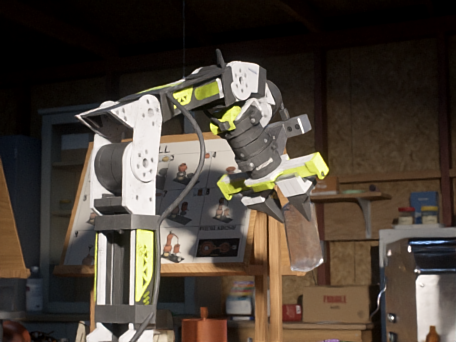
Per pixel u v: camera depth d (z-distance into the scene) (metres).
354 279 4.348
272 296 1.895
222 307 4.627
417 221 4.001
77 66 5.053
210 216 1.820
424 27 4.236
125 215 1.053
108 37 4.988
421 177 4.171
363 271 4.333
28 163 4.692
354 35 4.379
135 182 1.059
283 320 3.947
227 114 1.262
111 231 1.096
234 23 4.701
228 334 3.938
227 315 4.610
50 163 4.704
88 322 2.155
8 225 2.298
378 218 4.238
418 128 4.290
